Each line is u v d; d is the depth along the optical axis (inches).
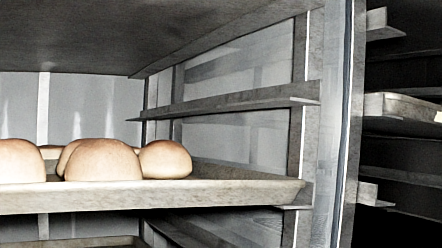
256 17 16.41
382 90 38.11
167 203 12.81
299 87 15.73
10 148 12.81
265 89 17.93
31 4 14.21
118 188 11.59
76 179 14.00
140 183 11.86
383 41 30.95
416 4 21.30
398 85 57.88
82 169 13.87
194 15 16.84
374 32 16.70
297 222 16.81
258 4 14.96
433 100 62.75
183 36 20.70
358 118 17.27
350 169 17.62
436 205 68.41
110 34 20.08
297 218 16.78
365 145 56.67
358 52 16.55
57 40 20.74
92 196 11.50
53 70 30.63
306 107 15.82
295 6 14.54
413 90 34.67
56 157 24.35
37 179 13.55
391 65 56.39
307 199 15.80
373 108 16.87
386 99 16.67
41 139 33.28
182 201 13.01
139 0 14.74
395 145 59.84
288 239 17.28
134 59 27.20
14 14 15.24
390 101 16.65
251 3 14.90
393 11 23.34
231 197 13.76
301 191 16.11
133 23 18.10
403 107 16.99
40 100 32.46
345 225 18.17
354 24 16.15
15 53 23.18
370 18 16.31
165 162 20.20
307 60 15.42
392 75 56.86
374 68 54.80
